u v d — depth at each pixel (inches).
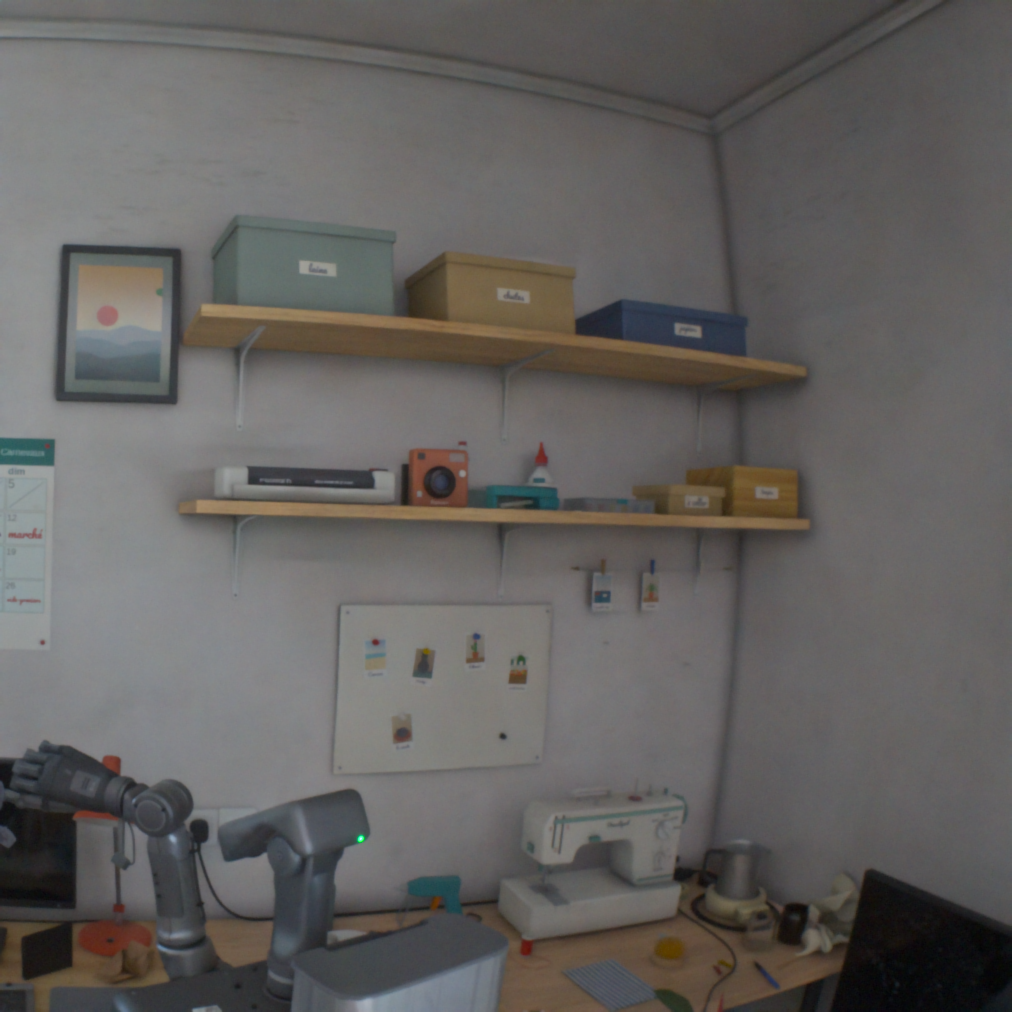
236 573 72.59
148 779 72.10
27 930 68.43
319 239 63.32
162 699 72.24
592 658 75.50
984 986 35.35
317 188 73.59
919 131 49.48
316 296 63.25
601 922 64.45
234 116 73.04
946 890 45.55
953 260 48.18
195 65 72.79
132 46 72.35
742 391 76.50
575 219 75.69
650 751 76.07
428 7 65.27
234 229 63.54
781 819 66.87
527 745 74.51
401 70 74.38
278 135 73.35
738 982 52.34
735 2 55.12
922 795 50.21
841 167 59.56
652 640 76.08
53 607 71.56
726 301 77.15
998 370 44.69
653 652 76.09
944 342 50.09
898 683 54.62
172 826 50.77
